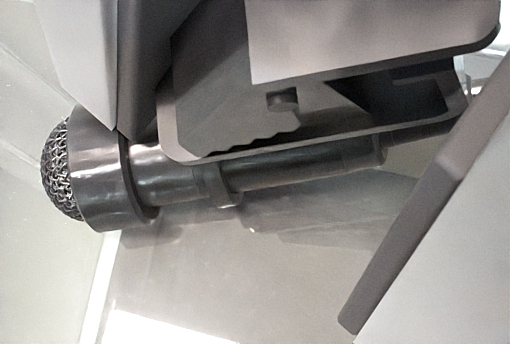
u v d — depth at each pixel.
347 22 0.074
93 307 0.306
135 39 0.084
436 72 0.079
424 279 0.076
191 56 0.086
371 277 0.085
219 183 0.100
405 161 0.279
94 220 0.104
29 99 0.280
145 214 0.104
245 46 0.076
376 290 0.086
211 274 0.322
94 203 0.102
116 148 0.101
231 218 0.324
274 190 0.304
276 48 0.075
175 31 0.089
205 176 0.100
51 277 0.346
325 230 0.319
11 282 0.348
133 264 0.302
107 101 0.095
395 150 0.271
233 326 0.319
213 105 0.082
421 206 0.072
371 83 0.091
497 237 0.064
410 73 0.079
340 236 0.318
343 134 0.091
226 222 0.324
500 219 0.062
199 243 0.324
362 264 0.315
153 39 0.087
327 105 0.087
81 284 0.343
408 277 0.077
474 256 0.068
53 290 0.345
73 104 0.305
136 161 0.102
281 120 0.086
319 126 0.091
